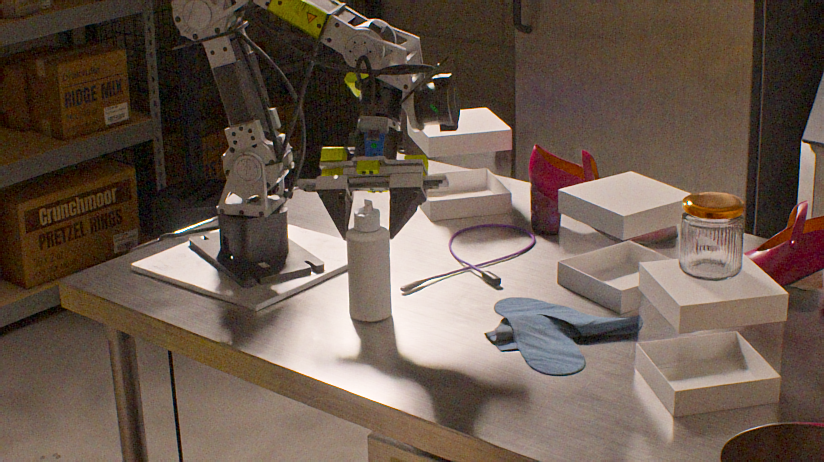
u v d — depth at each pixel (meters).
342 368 1.707
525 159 3.708
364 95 1.895
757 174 3.306
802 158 3.082
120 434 2.096
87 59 4.074
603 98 3.480
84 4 3.982
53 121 4.102
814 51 3.426
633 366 1.677
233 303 1.907
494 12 4.645
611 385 1.632
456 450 1.555
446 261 2.025
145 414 3.567
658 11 3.293
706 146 3.314
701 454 1.466
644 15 3.324
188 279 1.972
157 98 4.266
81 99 4.094
